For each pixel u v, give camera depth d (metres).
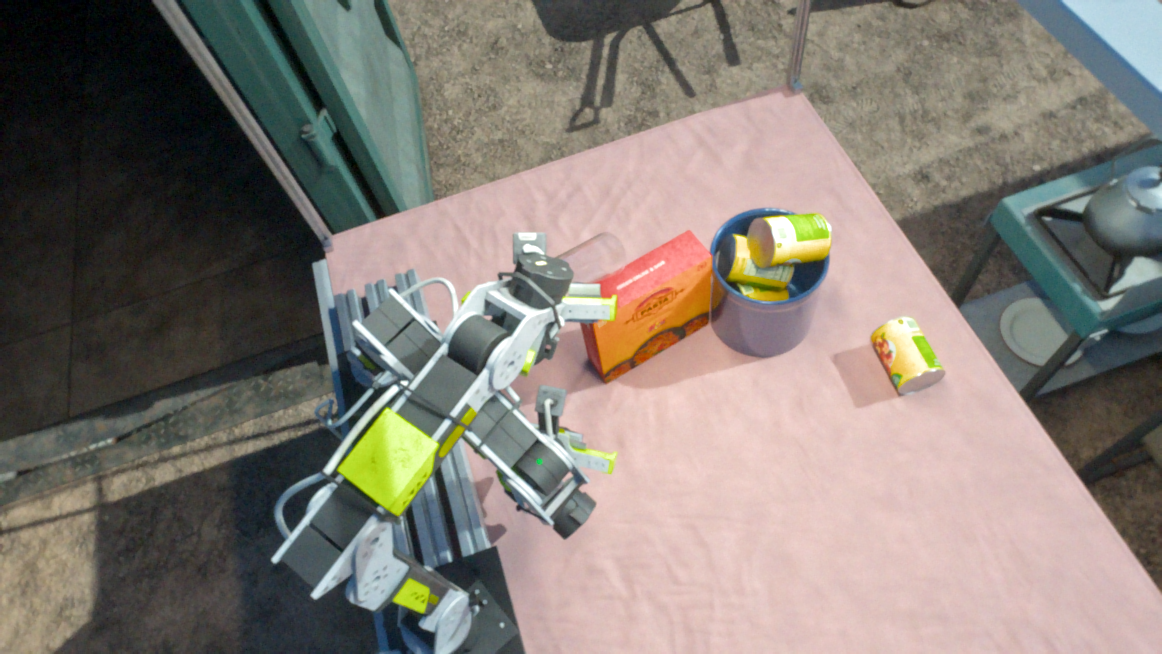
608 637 1.106
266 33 1.528
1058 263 1.589
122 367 2.564
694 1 3.167
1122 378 2.149
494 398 0.890
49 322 2.699
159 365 2.551
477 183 2.800
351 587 0.722
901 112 2.734
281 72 1.569
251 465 2.329
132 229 2.880
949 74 2.799
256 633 2.072
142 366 2.557
